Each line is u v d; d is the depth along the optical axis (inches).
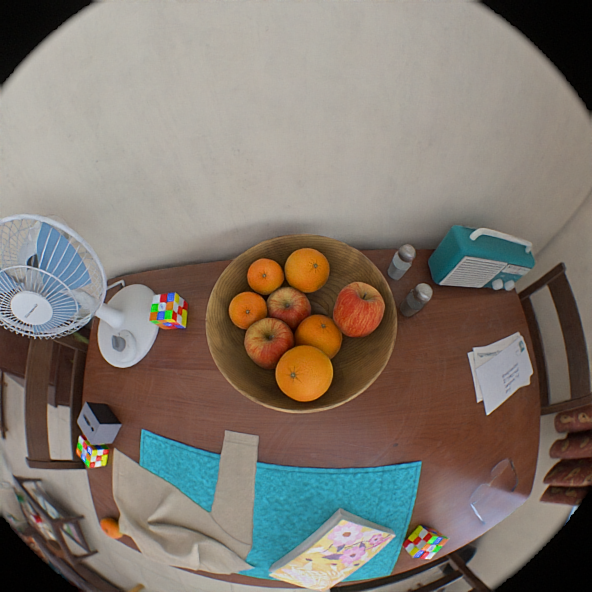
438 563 6.58
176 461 11.88
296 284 13.70
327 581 5.70
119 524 7.98
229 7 2.54
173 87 6.11
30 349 10.86
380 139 9.64
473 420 11.15
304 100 7.79
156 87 5.79
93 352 16.12
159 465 11.66
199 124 8.50
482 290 15.59
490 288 15.57
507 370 12.02
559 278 10.31
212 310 13.00
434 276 15.59
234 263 14.15
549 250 15.03
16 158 4.09
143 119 7.26
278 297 13.72
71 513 20.65
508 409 10.64
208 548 8.14
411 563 5.87
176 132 8.63
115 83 4.54
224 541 8.70
